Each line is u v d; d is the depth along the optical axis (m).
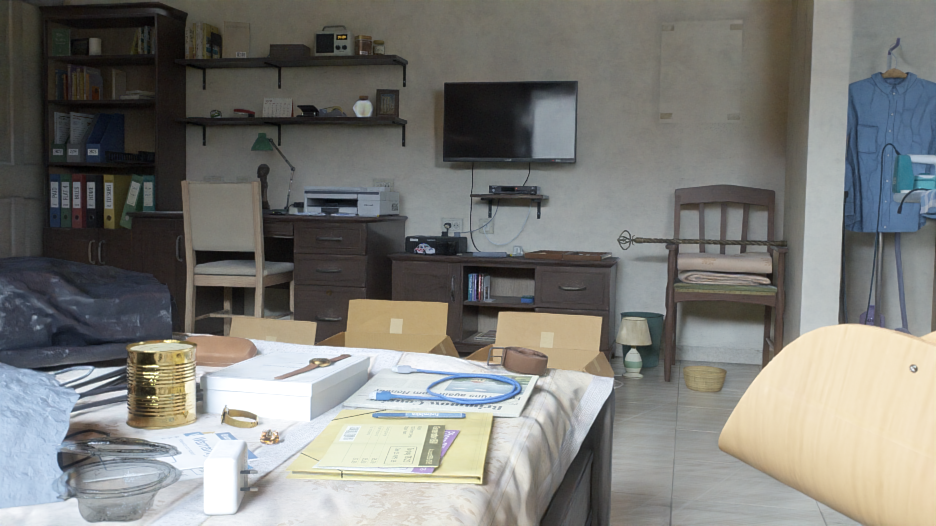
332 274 4.592
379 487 1.062
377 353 1.764
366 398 1.489
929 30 4.465
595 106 4.878
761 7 4.646
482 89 4.802
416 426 1.288
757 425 0.936
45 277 1.743
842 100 3.744
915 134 4.141
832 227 3.782
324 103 5.251
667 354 4.226
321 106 5.256
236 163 5.407
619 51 4.831
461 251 4.870
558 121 4.715
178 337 1.889
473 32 5.015
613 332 4.819
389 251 4.902
